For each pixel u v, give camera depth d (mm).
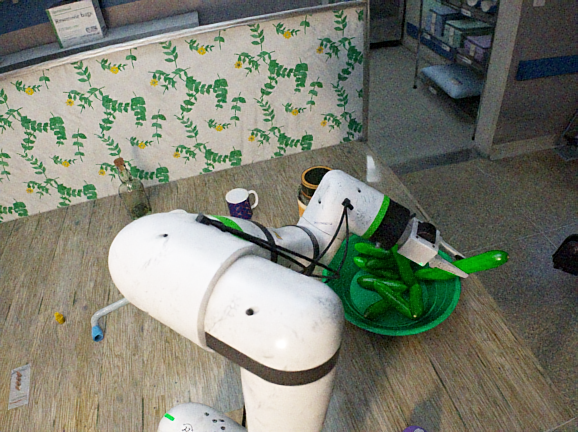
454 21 3103
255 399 389
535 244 2179
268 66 1453
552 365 1631
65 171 1518
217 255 390
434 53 4191
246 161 1693
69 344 1090
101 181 1586
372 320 1049
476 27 2938
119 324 1130
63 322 1148
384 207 779
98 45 1638
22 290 1272
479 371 907
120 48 1273
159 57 1338
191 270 384
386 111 3561
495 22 2454
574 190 2488
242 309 360
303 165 1651
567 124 2817
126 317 1148
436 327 1015
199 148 1601
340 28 1421
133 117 1452
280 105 1565
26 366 1042
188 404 681
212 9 1887
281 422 391
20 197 1536
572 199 2424
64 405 946
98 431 890
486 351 943
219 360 1013
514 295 1941
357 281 1133
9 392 982
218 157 1649
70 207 1610
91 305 1195
